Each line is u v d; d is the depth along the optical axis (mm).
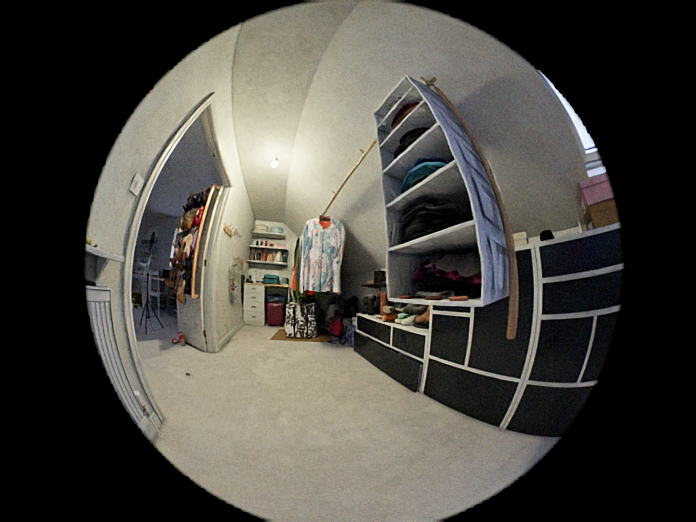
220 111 593
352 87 652
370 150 1053
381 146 573
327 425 645
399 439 511
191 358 918
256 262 3234
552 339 285
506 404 372
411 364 1068
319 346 2103
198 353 1075
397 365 1209
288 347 1932
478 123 459
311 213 2459
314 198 2071
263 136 1216
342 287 3807
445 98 351
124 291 177
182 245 1097
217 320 1444
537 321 388
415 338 1134
